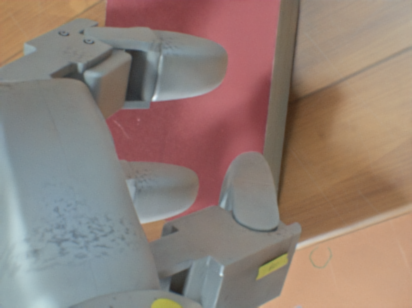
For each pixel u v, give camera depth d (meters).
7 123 0.181
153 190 0.282
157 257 0.192
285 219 0.412
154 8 0.406
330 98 0.391
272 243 0.208
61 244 0.162
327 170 0.397
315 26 0.390
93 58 0.226
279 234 0.213
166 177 0.287
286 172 0.408
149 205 0.284
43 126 0.182
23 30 0.488
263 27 0.376
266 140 0.387
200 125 0.401
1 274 0.162
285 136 0.406
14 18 0.490
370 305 1.192
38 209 0.165
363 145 0.385
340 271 1.210
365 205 0.389
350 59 0.383
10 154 0.172
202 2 0.392
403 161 0.376
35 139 0.178
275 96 0.388
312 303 1.242
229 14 0.385
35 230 0.163
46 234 0.163
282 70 0.390
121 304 0.148
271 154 0.397
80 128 0.186
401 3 0.367
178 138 0.409
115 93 0.238
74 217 0.167
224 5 0.385
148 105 0.260
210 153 0.400
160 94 0.259
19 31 0.490
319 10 0.388
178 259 0.193
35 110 0.187
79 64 0.222
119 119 0.427
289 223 0.411
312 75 0.394
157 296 0.153
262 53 0.378
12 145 0.175
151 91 0.258
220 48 0.268
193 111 0.402
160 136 0.415
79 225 0.166
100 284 0.159
